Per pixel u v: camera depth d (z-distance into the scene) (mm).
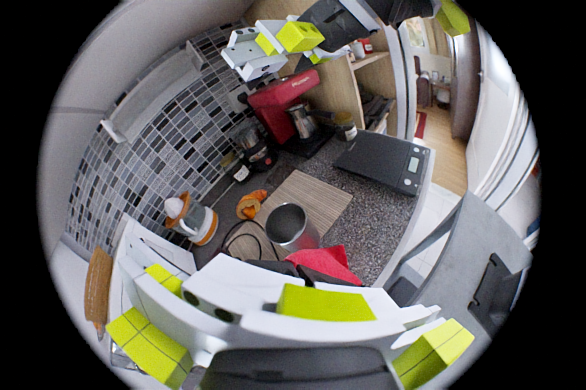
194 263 373
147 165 333
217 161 512
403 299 468
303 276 83
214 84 376
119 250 142
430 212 825
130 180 298
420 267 657
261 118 451
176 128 362
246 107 456
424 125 1313
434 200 849
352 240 256
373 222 256
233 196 516
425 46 834
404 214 231
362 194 304
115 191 259
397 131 842
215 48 301
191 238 391
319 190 359
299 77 300
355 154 352
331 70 341
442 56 704
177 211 348
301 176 417
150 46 114
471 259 92
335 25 62
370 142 353
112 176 238
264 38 73
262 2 185
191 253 404
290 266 95
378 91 690
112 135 163
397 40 328
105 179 216
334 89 399
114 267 104
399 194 259
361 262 222
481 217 108
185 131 388
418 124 1375
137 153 293
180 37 177
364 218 270
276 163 521
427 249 696
